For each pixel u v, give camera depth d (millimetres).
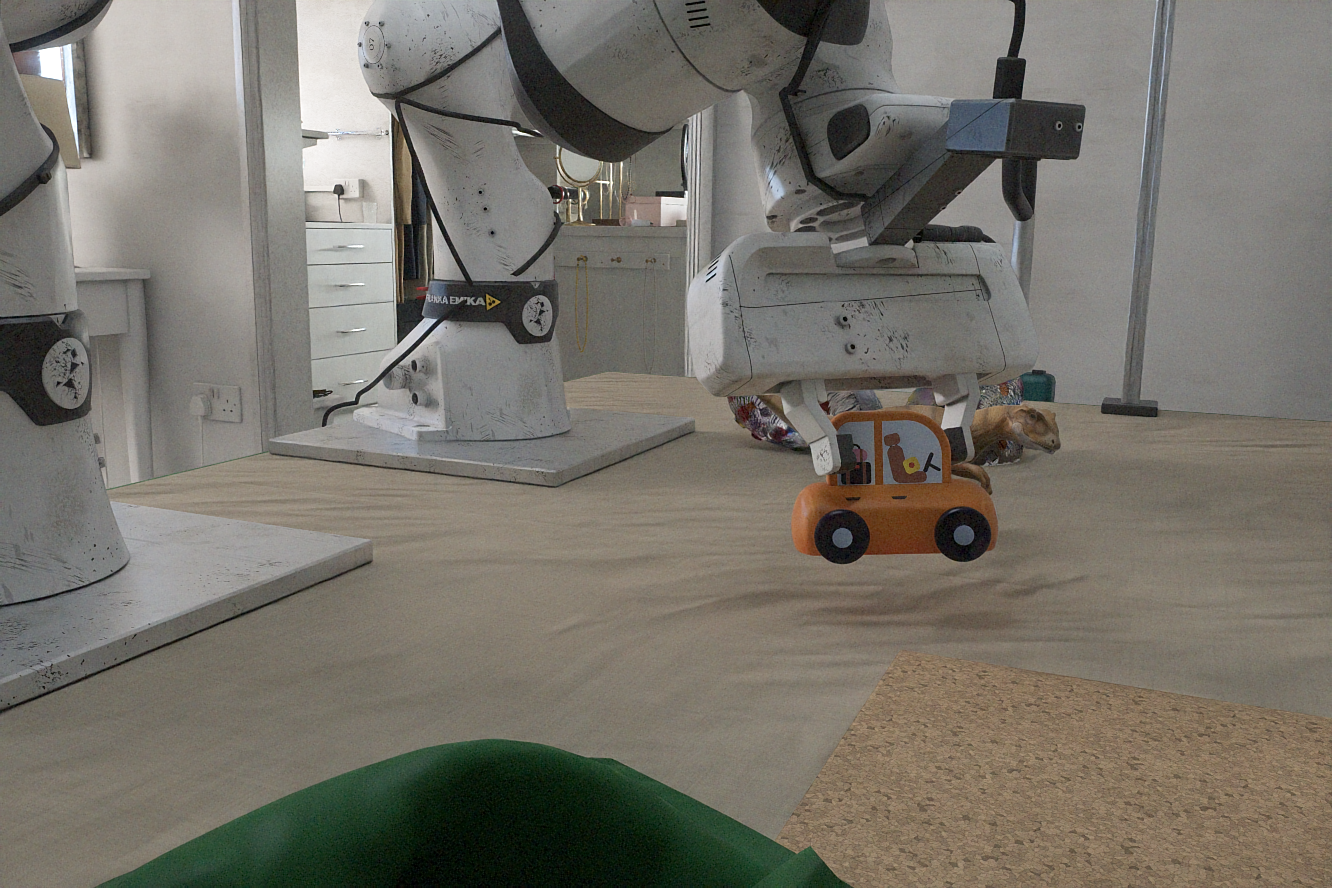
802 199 603
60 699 487
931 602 633
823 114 576
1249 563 718
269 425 2615
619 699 496
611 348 4242
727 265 555
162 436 2778
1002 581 673
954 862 366
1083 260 1834
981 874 359
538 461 929
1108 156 1794
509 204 996
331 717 473
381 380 1107
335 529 766
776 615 608
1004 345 620
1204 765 436
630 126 599
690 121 2071
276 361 2594
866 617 607
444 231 974
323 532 758
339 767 430
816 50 569
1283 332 1731
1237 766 435
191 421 2729
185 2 2531
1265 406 1757
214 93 2538
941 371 601
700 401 1367
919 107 543
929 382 630
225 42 2502
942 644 568
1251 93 1698
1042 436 723
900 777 422
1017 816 395
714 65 557
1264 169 1707
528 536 756
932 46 1879
